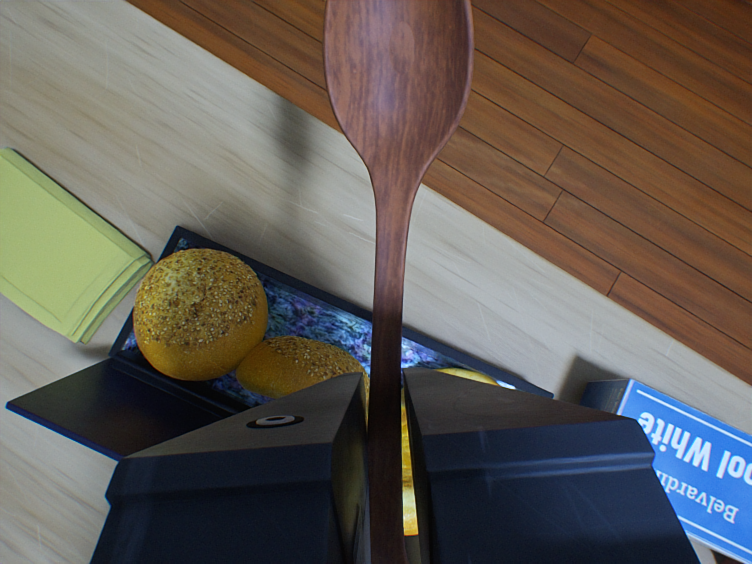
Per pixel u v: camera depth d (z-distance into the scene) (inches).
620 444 2.58
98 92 15.85
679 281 45.39
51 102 15.76
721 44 49.07
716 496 12.02
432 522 2.72
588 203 46.31
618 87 48.15
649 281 45.33
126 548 2.44
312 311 14.79
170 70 16.01
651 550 2.28
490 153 46.86
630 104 47.91
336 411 3.61
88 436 10.15
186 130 15.72
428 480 2.58
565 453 2.57
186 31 48.07
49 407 10.49
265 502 2.57
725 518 11.95
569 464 2.55
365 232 15.34
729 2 49.78
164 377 12.80
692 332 44.71
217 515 2.54
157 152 15.59
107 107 15.78
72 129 15.64
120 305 14.85
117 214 15.26
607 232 45.94
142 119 15.74
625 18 49.28
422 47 5.95
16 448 14.18
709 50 48.94
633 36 49.00
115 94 15.85
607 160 47.00
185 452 2.74
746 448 12.21
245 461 2.66
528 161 46.82
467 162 46.68
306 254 15.20
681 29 49.22
